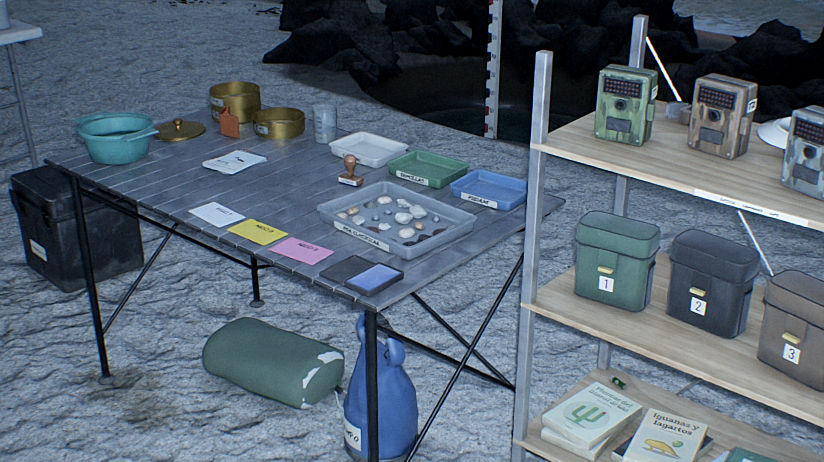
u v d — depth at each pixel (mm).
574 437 2170
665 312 2032
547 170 4458
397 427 2531
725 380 1811
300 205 2365
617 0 6993
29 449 2657
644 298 2028
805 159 1667
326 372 2823
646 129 1889
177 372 2991
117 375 2970
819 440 2702
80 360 3048
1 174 4396
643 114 1860
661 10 7670
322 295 3420
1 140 4783
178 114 5137
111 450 2654
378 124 5007
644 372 2998
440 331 3208
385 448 2549
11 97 5383
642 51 2120
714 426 2271
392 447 2552
